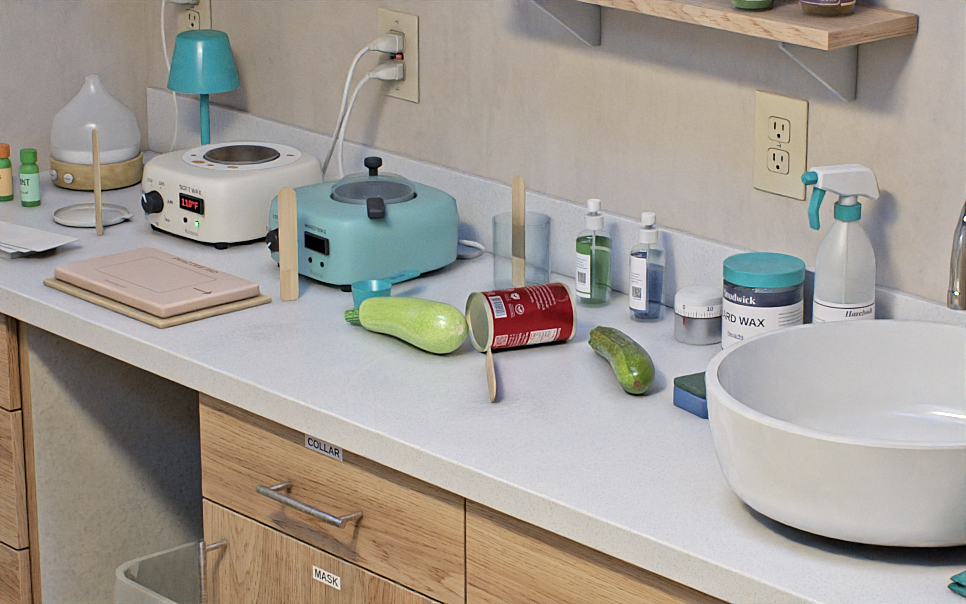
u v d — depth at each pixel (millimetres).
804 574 2661
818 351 2963
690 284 3456
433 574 3064
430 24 3756
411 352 3320
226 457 3320
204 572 3340
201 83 3968
